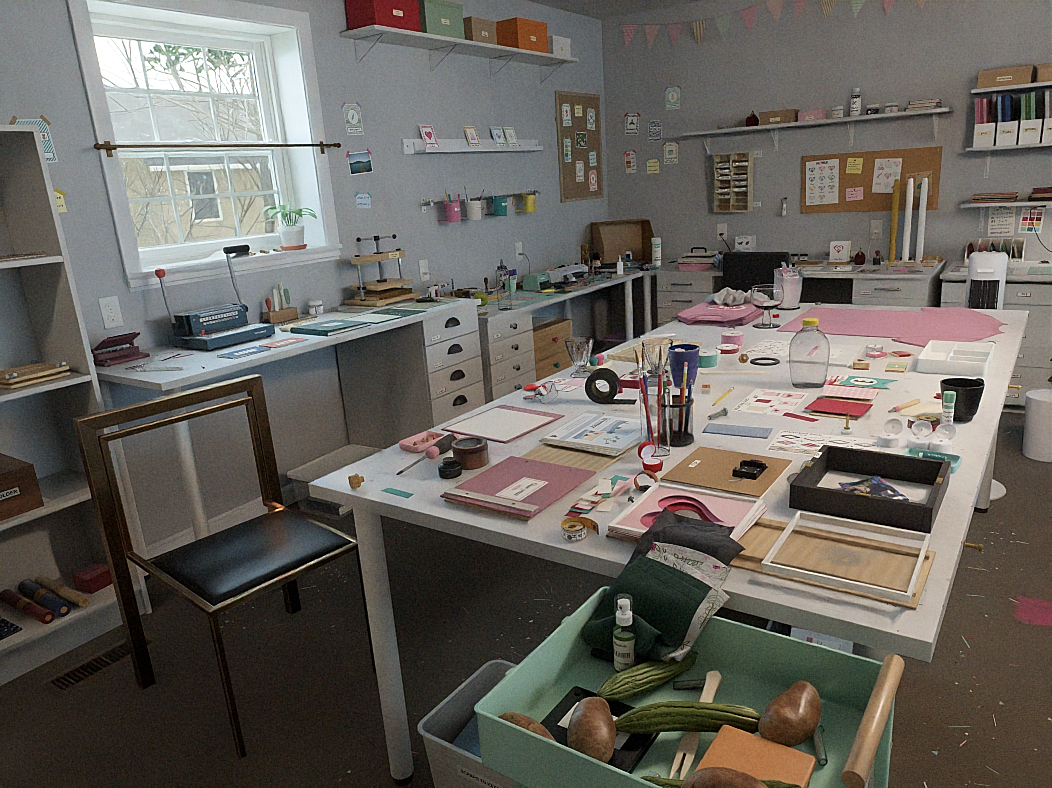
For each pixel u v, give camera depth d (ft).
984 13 13.607
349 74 11.781
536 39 14.528
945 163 14.558
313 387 11.855
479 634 7.990
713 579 3.687
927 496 4.471
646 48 17.225
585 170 17.712
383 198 12.640
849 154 15.421
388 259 12.089
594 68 17.621
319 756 6.414
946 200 14.712
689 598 3.602
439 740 5.572
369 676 7.423
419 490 5.062
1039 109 13.532
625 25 17.326
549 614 8.269
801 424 5.832
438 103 13.477
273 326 9.853
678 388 6.996
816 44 15.258
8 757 6.650
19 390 7.514
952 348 7.498
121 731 6.882
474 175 14.498
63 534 8.985
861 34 14.770
